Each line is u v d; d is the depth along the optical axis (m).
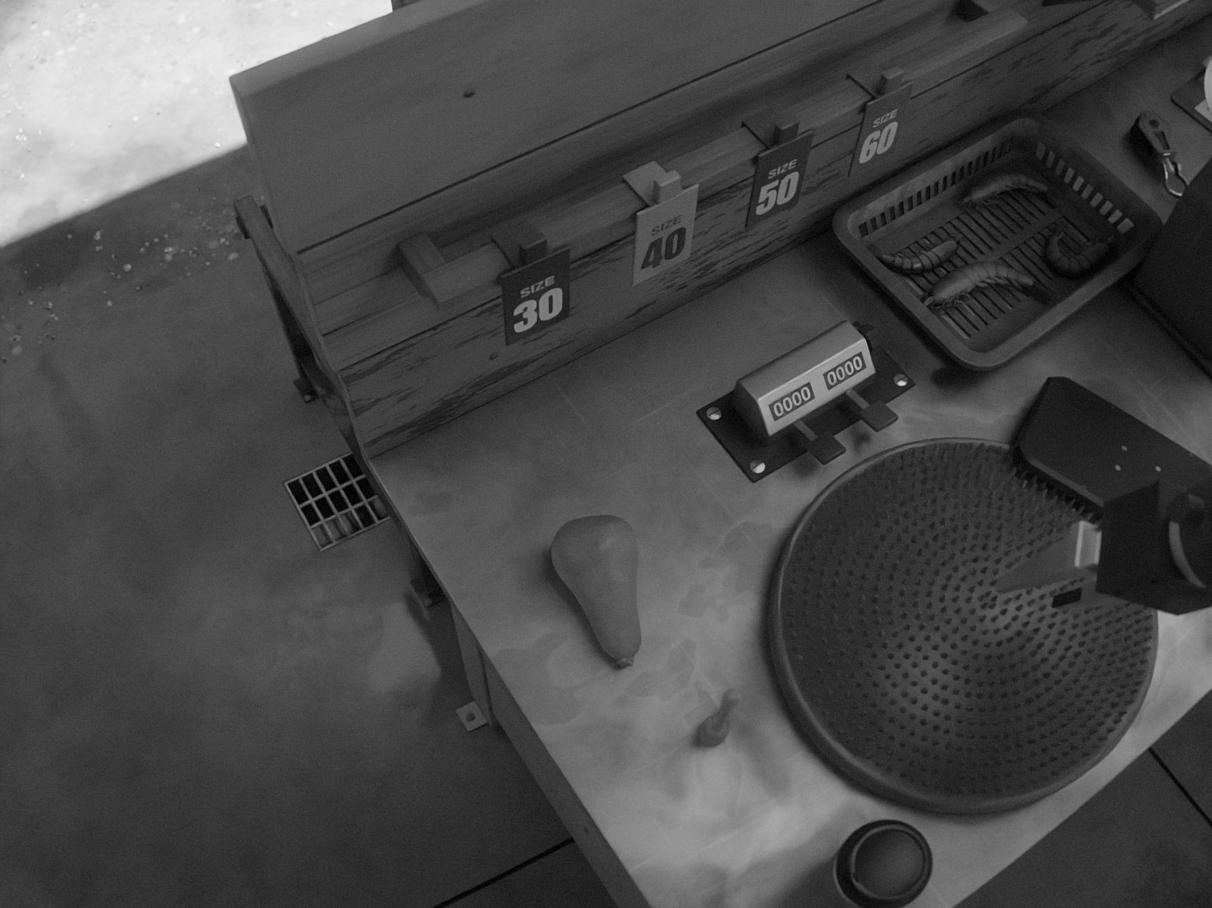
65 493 1.886
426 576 1.643
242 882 1.436
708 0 0.758
